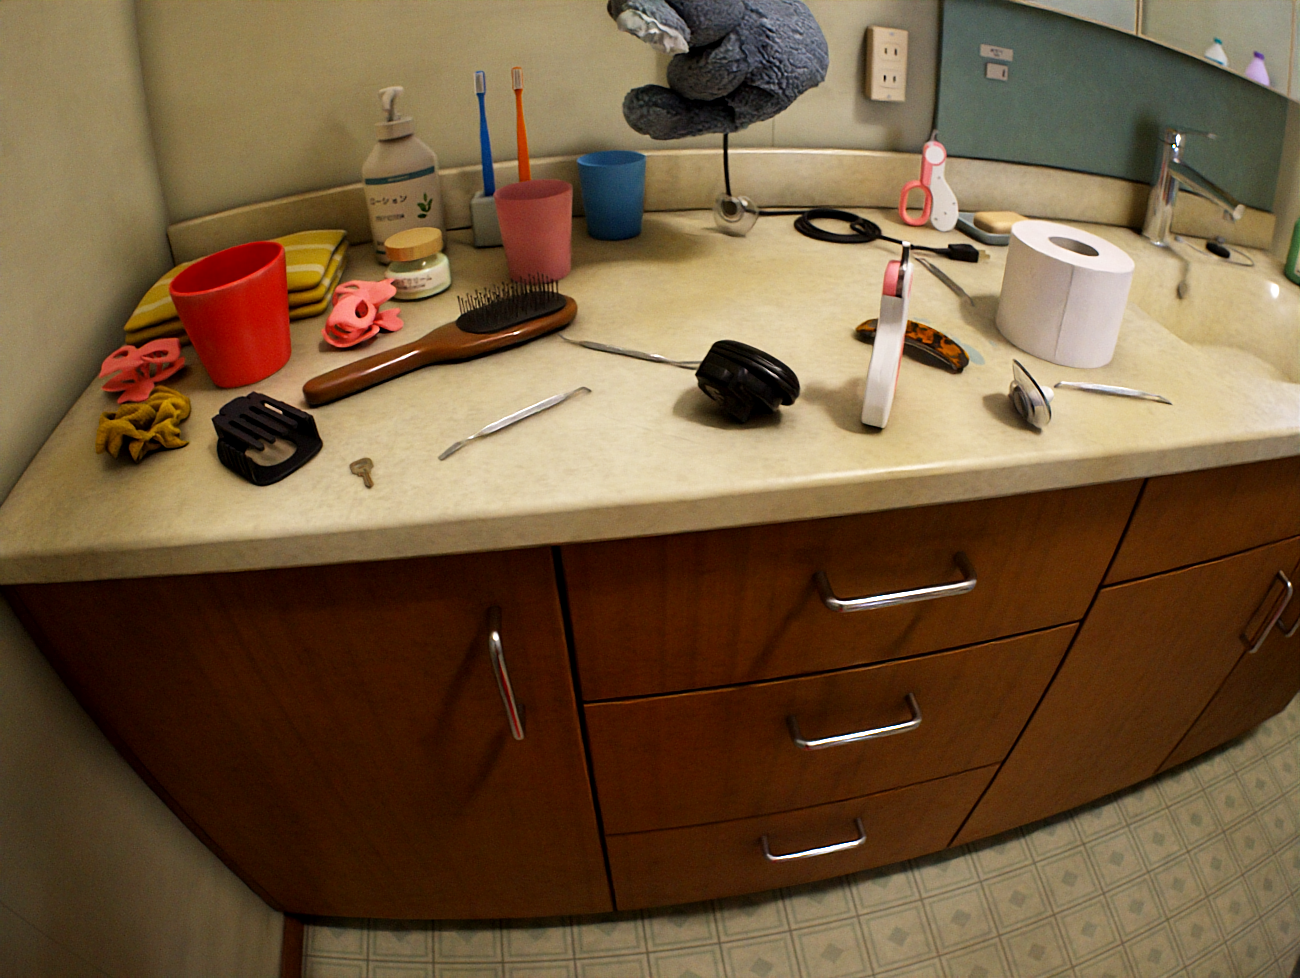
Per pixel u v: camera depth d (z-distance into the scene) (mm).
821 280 679
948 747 700
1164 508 528
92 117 552
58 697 496
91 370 606
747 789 685
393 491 444
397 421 506
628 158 767
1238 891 792
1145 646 659
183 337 629
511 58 726
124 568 420
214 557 424
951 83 772
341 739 570
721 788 677
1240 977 664
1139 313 651
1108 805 994
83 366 591
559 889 796
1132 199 871
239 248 569
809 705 608
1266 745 1005
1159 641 660
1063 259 509
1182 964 726
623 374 544
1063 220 893
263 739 564
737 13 494
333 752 581
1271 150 816
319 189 783
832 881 966
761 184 836
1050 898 885
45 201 495
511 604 493
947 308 635
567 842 715
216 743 565
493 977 857
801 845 794
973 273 706
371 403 527
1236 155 826
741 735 622
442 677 531
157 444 485
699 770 650
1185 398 518
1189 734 861
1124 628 627
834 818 759
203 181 743
